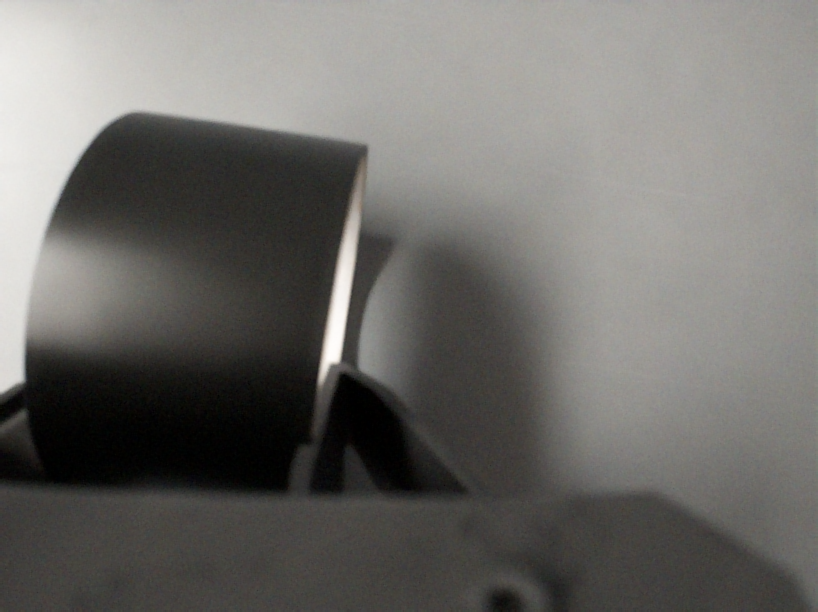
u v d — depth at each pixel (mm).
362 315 138
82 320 70
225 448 74
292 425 73
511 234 140
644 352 142
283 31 136
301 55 136
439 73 138
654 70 142
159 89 134
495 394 140
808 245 145
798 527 146
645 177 142
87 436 74
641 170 142
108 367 71
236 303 72
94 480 80
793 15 144
